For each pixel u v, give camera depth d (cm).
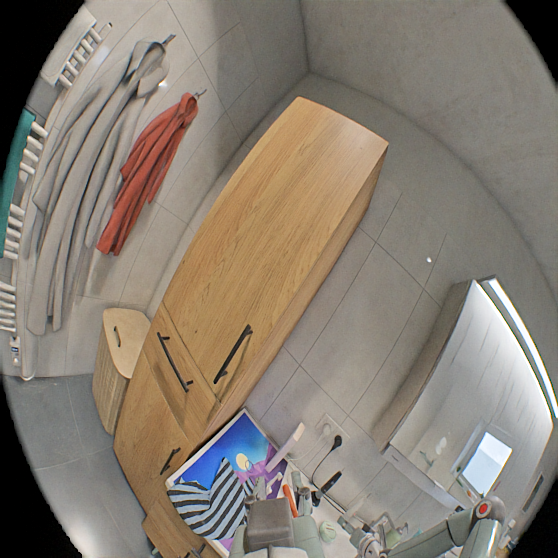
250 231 47.6
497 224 60.0
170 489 26.2
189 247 52.1
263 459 57.4
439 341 54.3
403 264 70.5
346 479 60.5
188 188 87.5
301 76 101.3
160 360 48.6
